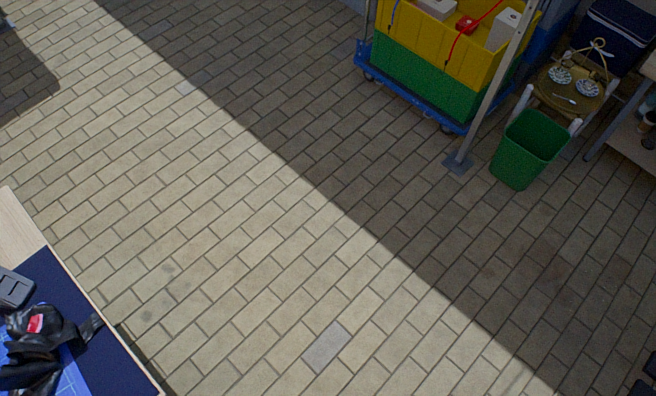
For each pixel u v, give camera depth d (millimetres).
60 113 2301
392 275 1895
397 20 2019
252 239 1968
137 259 1903
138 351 1711
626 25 1931
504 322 1811
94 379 1004
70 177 2104
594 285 1899
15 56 2515
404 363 1714
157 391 997
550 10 1996
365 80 2482
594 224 2046
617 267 1939
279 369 1692
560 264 1941
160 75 2456
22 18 2697
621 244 1997
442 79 2051
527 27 1492
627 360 1736
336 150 2225
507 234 2010
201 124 2285
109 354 1034
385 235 1995
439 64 2007
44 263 1143
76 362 1022
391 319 1799
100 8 2738
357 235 1986
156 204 2041
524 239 2000
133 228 1976
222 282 1860
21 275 1123
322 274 1888
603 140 2076
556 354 1744
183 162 2163
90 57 2519
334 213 2041
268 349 1728
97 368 1017
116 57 2517
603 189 2151
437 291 1864
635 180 2181
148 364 1688
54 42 2576
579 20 2385
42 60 2498
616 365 1722
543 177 2173
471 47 1827
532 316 1821
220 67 2495
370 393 1658
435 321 1802
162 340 1735
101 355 1032
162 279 1861
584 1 2299
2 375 903
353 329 1774
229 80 2447
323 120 2323
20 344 959
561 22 2228
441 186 2132
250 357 1711
